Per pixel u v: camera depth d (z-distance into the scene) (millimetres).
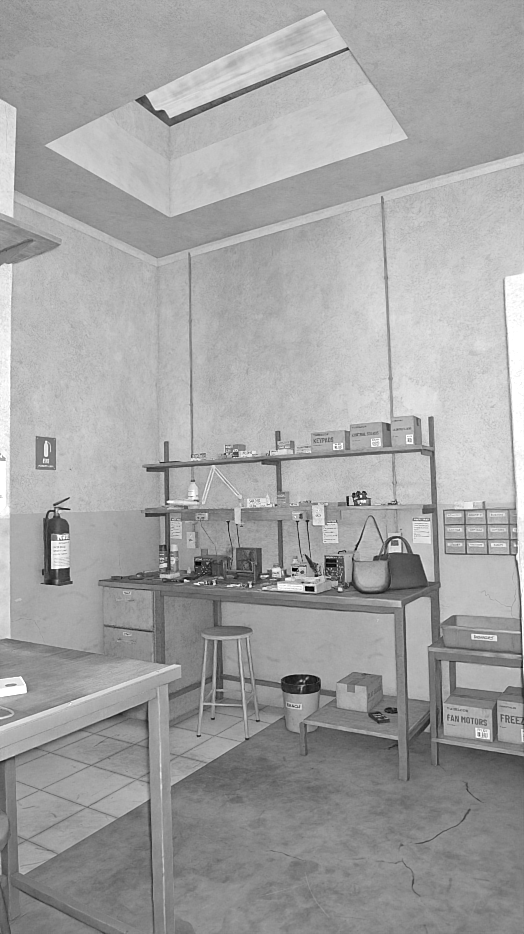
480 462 3323
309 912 1898
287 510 3623
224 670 4149
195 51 2438
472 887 1992
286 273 4020
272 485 4010
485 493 3302
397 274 3616
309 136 3394
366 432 3440
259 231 4127
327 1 2193
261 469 4059
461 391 3392
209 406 4306
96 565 3947
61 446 3755
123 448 4217
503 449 3262
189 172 3845
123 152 3565
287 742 3323
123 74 2560
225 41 2387
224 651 4155
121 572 4136
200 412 4346
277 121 3511
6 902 1870
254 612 4042
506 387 3266
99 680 1495
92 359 4012
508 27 2322
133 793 2751
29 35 2308
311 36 3215
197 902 1961
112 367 4166
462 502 3227
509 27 2322
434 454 3440
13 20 2226
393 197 3641
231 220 3982
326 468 3810
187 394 4415
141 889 2034
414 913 1873
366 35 2368
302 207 3825
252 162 3592
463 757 3047
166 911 1539
